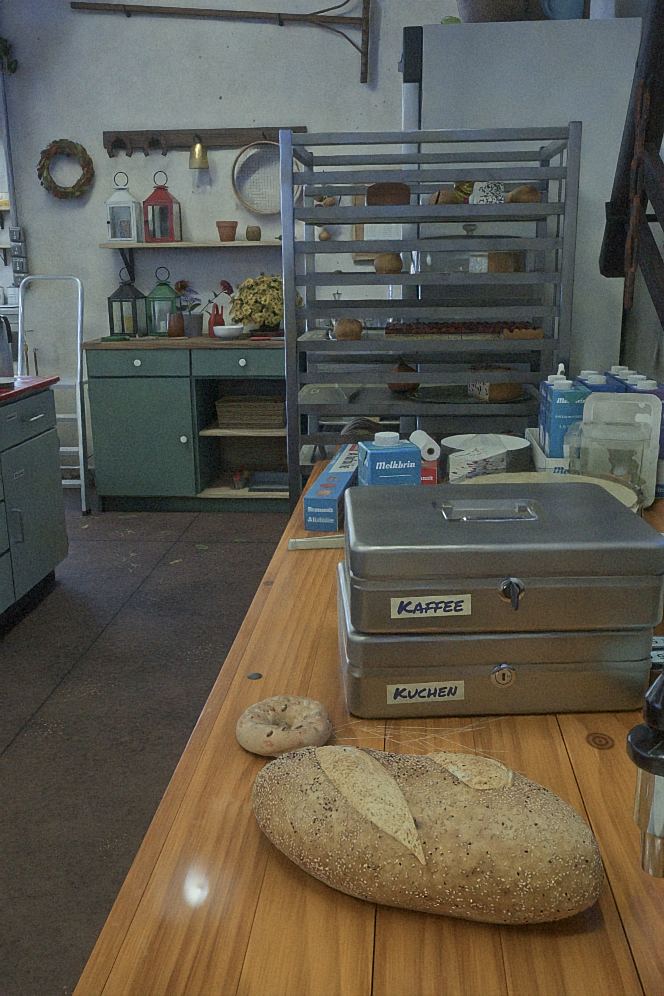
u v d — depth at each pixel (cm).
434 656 87.3
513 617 86.0
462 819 61.2
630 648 87.9
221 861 68.5
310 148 455.1
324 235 456.7
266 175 460.1
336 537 143.7
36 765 227.7
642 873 66.5
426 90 242.6
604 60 237.2
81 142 463.6
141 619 319.6
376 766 66.2
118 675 276.6
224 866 67.9
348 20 433.0
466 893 59.8
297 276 200.2
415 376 203.6
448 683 88.1
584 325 254.6
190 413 438.4
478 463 153.1
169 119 457.2
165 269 476.2
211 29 444.7
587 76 238.5
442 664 87.8
